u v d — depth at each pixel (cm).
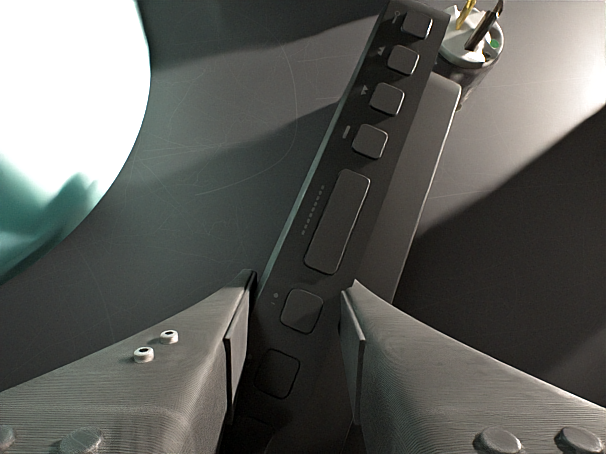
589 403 5.2
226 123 21.1
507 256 20.8
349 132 11.8
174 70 21.6
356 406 7.7
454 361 6.3
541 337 19.8
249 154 20.7
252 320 10.0
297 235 10.7
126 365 5.9
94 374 5.6
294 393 9.6
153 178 19.8
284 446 9.2
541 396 5.3
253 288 11.2
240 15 23.2
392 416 5.3
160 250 18.8
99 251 18.5
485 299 20.0
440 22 13.4
